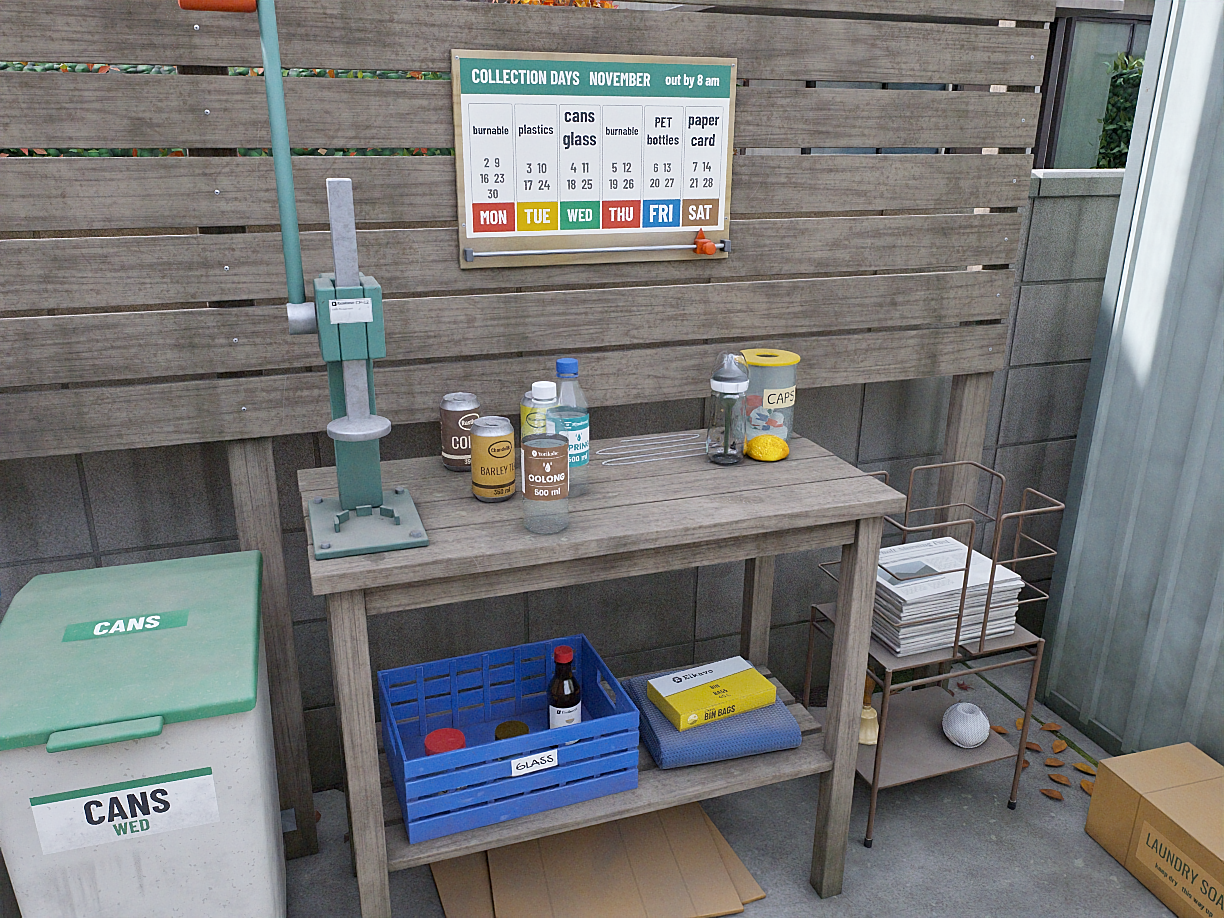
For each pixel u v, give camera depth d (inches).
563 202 62.61
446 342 63.43
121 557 69.28
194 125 54.66
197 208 56.06
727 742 64.77
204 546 71.00
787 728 66.14
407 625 78.52
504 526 54.16
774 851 74.14
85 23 51.45
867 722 78.28
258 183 56.70
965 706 78.32
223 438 60.70
